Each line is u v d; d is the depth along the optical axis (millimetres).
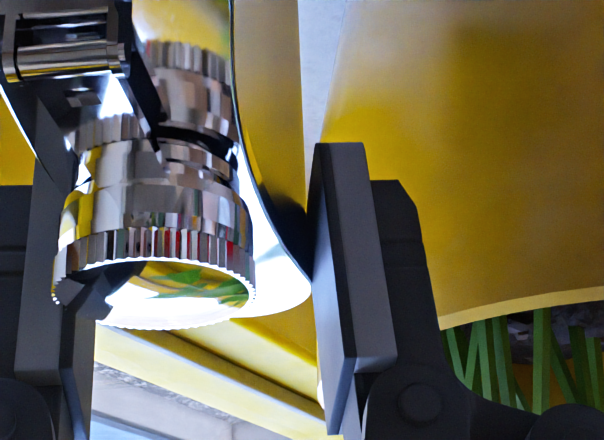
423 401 116
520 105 184
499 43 192
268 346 365
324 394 141
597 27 188
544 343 206
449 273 178
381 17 219
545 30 190
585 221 171
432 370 120
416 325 129
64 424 123
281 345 366
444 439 115
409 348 127
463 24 199
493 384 216
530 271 170
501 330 223
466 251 178
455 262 178
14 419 111
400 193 142
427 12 207
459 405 117
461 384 125
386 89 205
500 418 122
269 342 361
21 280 129
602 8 190
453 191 184
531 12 193
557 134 179
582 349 233
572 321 236
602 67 184
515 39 191
